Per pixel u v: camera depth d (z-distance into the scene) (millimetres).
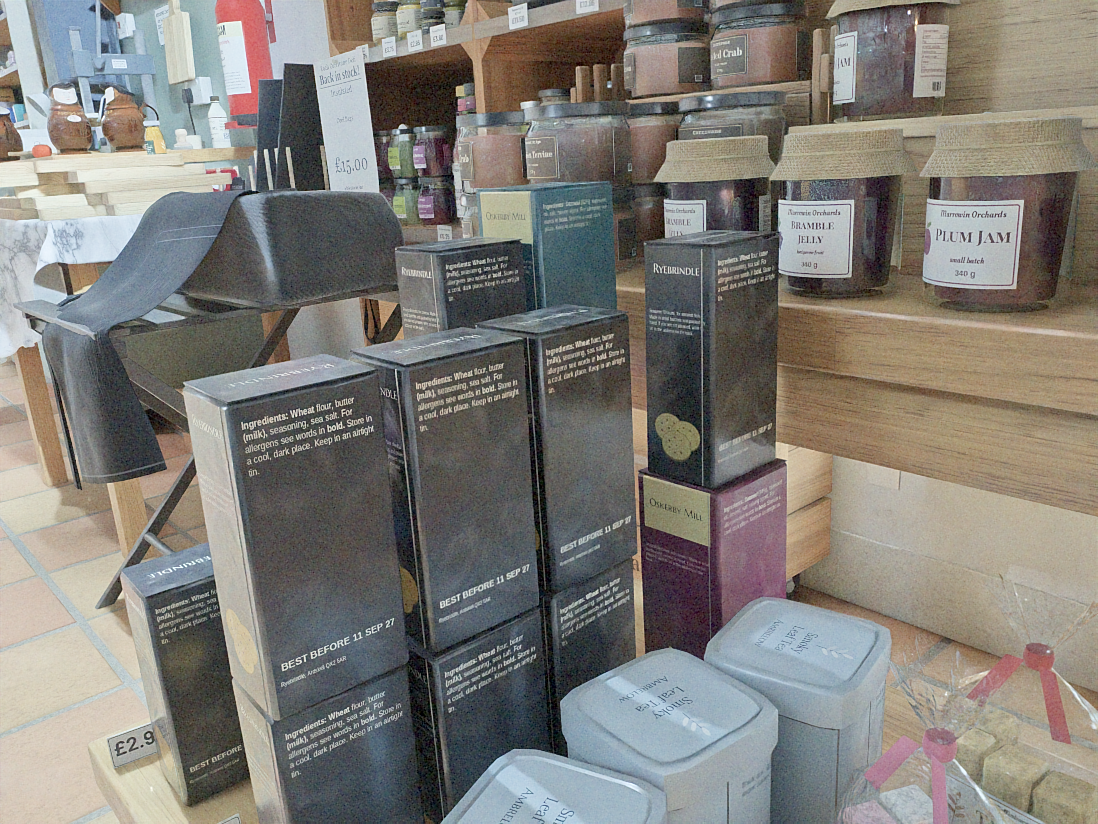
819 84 709
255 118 2744
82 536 2180
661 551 549
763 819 414
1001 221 470
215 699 528
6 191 3354
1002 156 461
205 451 365
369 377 371
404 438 390
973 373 476
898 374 508
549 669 479
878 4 604
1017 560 1403
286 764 382
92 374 1312
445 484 402
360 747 404
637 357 698
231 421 337
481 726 439
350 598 384
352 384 366
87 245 1806
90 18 3733
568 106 672
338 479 370
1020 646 1424
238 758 545
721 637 466
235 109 2745
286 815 389
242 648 385
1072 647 1362
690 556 532
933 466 533
